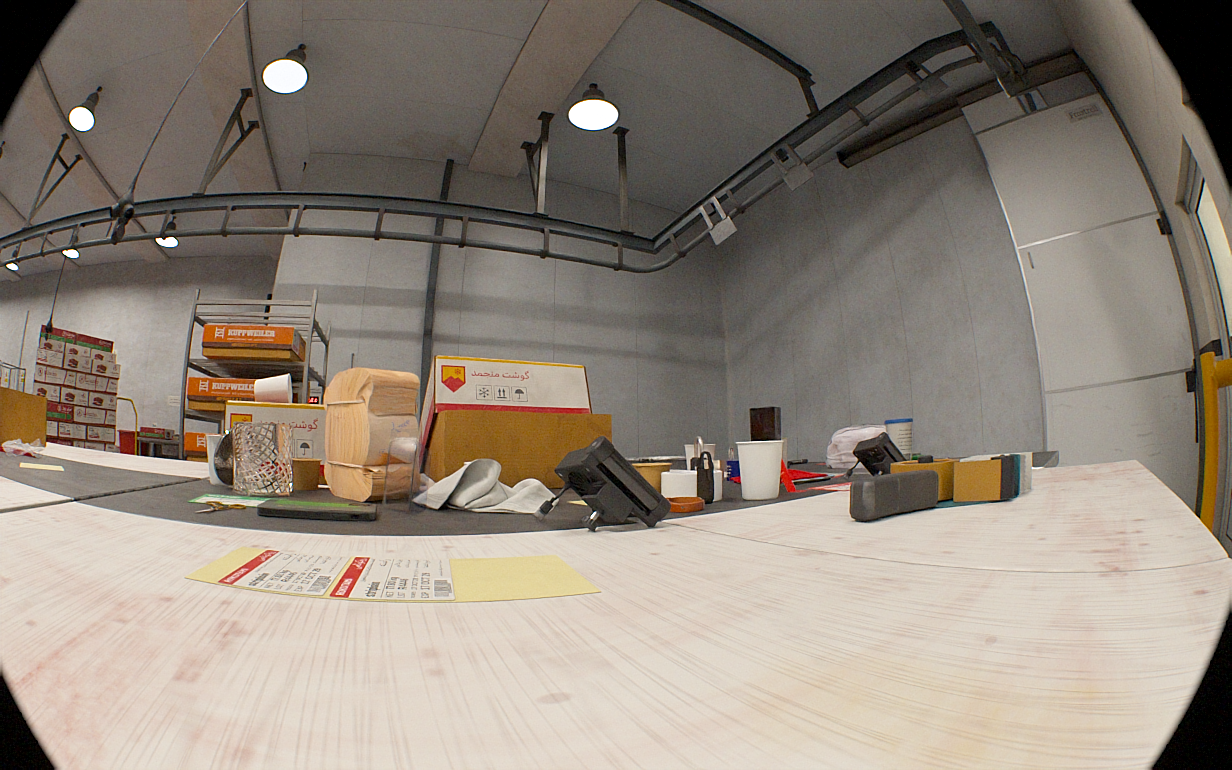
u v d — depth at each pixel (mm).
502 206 4587
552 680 142
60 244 2434
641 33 2616
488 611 214
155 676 65
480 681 136
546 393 1126
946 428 3063
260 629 136
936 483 405
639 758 92
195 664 87
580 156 4427
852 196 3912
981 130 2271
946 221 2942
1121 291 1324
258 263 5691
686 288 5605
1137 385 1244
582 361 4842
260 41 1807
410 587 238
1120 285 1325
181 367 4898
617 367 5028
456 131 3792
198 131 2463
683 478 685
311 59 2278
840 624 169
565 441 985
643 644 175
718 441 5583
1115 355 1444
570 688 136
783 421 4897
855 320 4012
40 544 76
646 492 466
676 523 499
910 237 3336
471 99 3333
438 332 4172
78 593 72
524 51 2715
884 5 1765
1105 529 151
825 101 3148
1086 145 1277
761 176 4660
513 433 934
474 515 554
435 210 3085
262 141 3019
